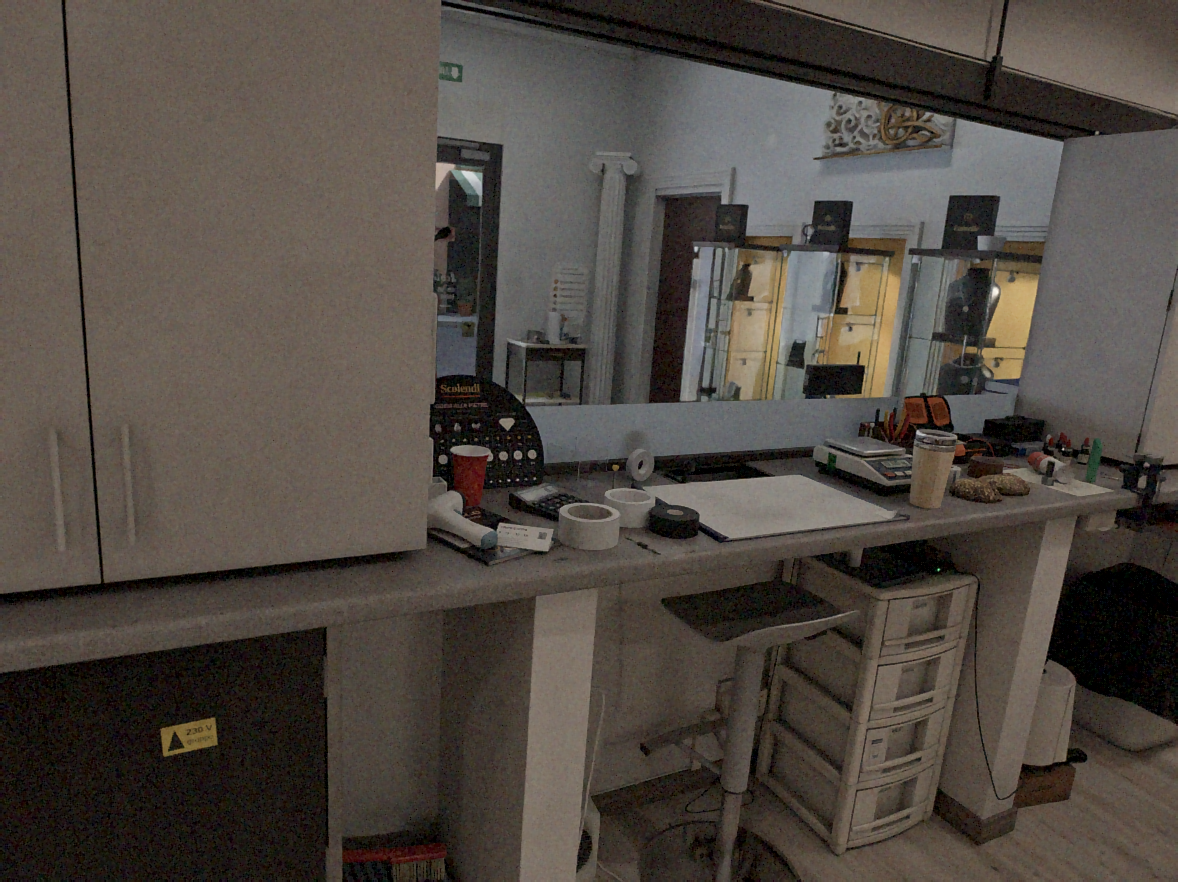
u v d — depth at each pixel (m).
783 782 2.314
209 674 1.110
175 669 1.087
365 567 1.248
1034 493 1.977
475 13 1.581
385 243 1.145
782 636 1.661
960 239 3.488
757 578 2.241
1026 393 2.558
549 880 1.484
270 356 1.109
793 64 1.874
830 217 4.199
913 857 2.094
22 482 1.007
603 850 2.048
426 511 1.270
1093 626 2.659
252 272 1.074
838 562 2.045
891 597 1.922
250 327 1.089
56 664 0.979
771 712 2.296
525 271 6.433
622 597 2.038
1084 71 2.350
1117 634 2.590
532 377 6.679
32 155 0.934
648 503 1.521
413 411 1.222
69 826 1.070
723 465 2.048
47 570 1.043
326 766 1.233
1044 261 2.484
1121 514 2.098
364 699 1.773
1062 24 2.262
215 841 1.170
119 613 1.043
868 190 4.356
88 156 0.960
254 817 1.189
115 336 1.017
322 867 1.262
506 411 1.737
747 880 1.960
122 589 1.112
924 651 2.020
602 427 1.897
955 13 2.070
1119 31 2.382
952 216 3.502
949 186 3.899
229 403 1.099
